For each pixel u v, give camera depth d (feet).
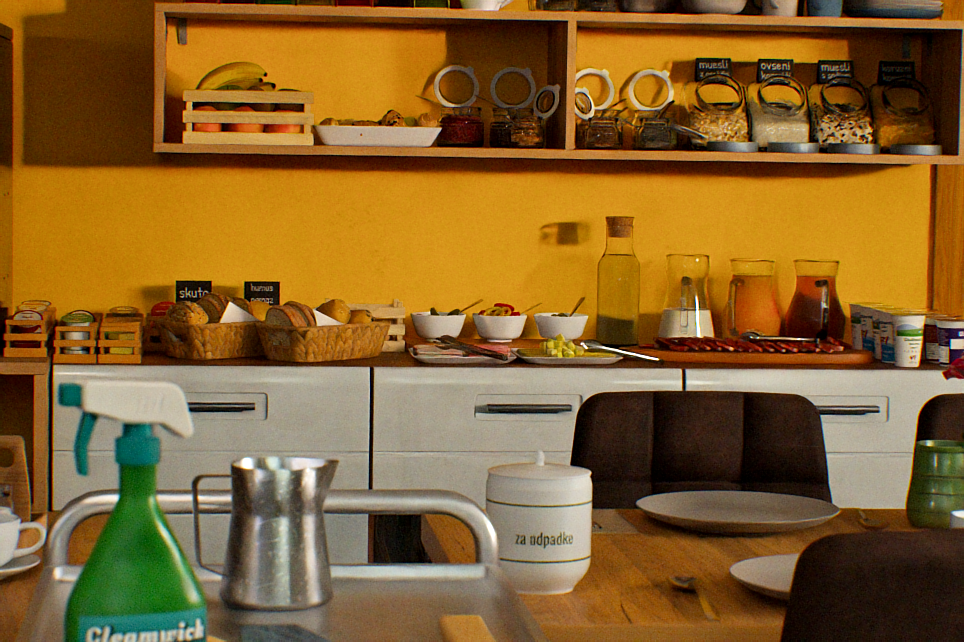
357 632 7.345
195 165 16.750
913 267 17.339
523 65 16.938
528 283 17.055
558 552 8.997
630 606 8.868
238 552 7.691
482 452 15.497
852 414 15.724
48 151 16.638
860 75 17.195
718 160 16.175
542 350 15.832
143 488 5.920
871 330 16.691
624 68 17.014
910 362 15.948
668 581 9.214
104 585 5.873
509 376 15.472
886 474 15.771
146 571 5.910
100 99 16.649
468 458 15.474
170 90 16.694
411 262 16.957
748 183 17.168
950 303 17.333
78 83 16.625
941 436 12.109
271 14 15.794
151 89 16.680
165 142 16.532
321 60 16.788
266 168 16.803
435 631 7.378
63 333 15.631
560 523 8.992
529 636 7.147
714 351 16.054
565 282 17.082
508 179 16.986
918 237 17.326
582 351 15.806
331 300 15.946
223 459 15.310
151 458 5.916
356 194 16.882
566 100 16.041
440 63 16.876
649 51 17.024
